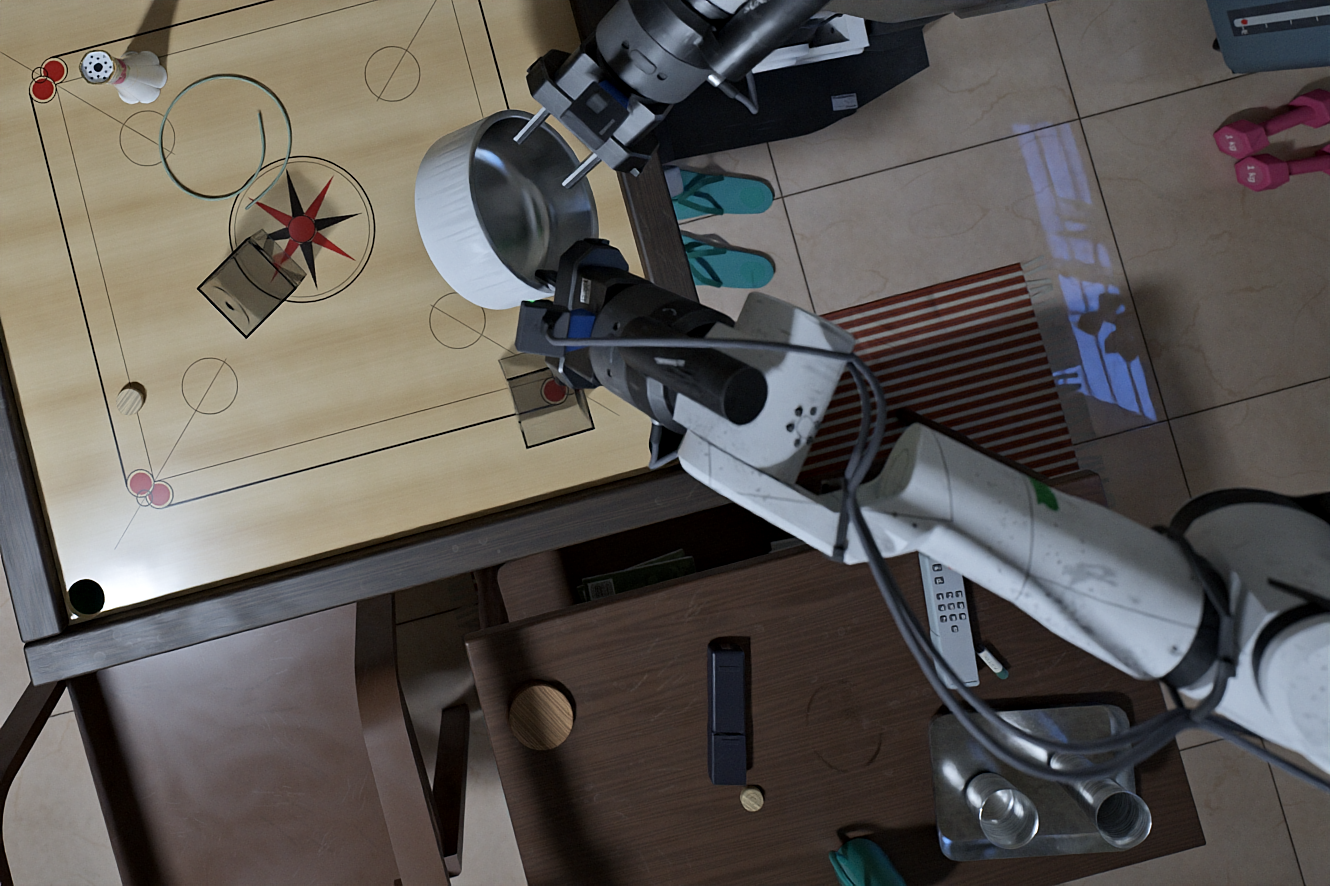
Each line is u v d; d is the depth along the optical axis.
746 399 0.458
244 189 0.938
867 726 1.154
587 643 1.160
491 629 1.174
